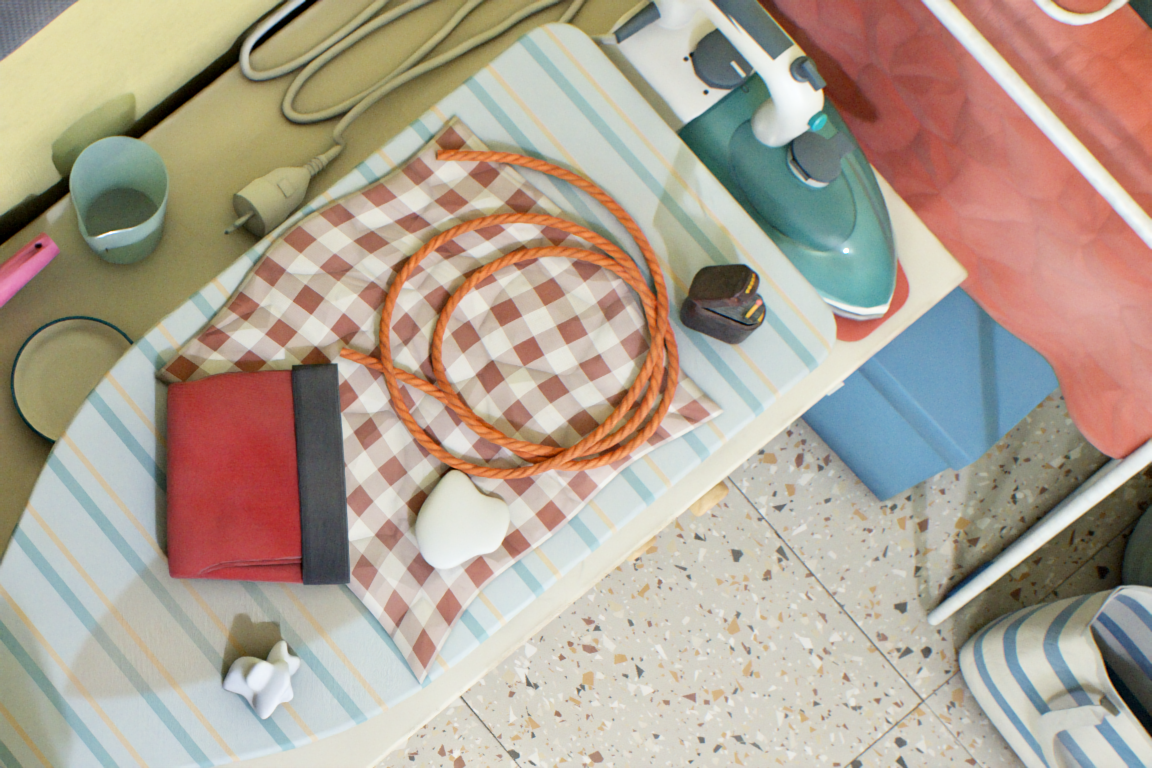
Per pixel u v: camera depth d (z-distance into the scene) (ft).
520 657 6.972
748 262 4.119
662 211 4.136
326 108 4.530
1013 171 4.679
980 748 6.921
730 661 6.969
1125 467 5.120
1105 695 6.005
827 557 7.027
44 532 4.031
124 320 4.453
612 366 4.077
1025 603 7.001
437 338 4.065
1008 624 6.519
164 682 3.983
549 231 4.121
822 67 5.112
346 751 4.302
